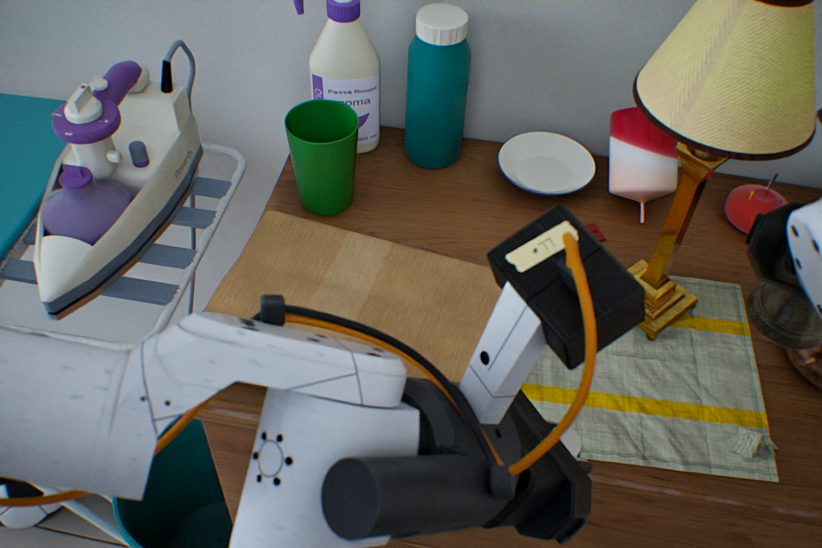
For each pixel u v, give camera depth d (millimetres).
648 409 678
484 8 809
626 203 857
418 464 349
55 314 724
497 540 774
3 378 317
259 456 366
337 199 812
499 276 392
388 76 890
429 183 869
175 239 1166
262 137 990
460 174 881
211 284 1230
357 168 882
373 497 319
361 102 843
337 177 787
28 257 1265
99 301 1319
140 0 874
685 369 707
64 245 720
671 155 803
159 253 790
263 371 341
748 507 624
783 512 621
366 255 781
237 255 1167
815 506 622
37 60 962
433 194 857
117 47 928
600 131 893
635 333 734
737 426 669
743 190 831
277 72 914
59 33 926
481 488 375
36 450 321
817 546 675
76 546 1459
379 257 779
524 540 764
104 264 740
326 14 847
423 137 852
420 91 813
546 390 688
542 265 376
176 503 1459
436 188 864
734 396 690
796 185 888
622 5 779
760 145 535
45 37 934
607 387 692
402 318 730
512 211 843
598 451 649
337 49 799
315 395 348
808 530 657
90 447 325
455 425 408
